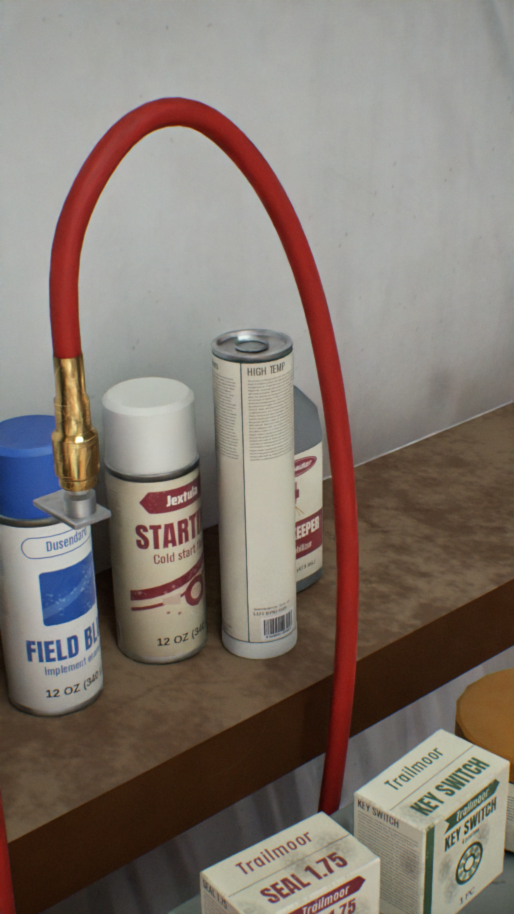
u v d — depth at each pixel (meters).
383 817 0.858
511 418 1.424
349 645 0.950
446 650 1.100
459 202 1.262
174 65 1.002
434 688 1.105
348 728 0.979
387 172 1.187
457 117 1.220
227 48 1.029
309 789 1.378
